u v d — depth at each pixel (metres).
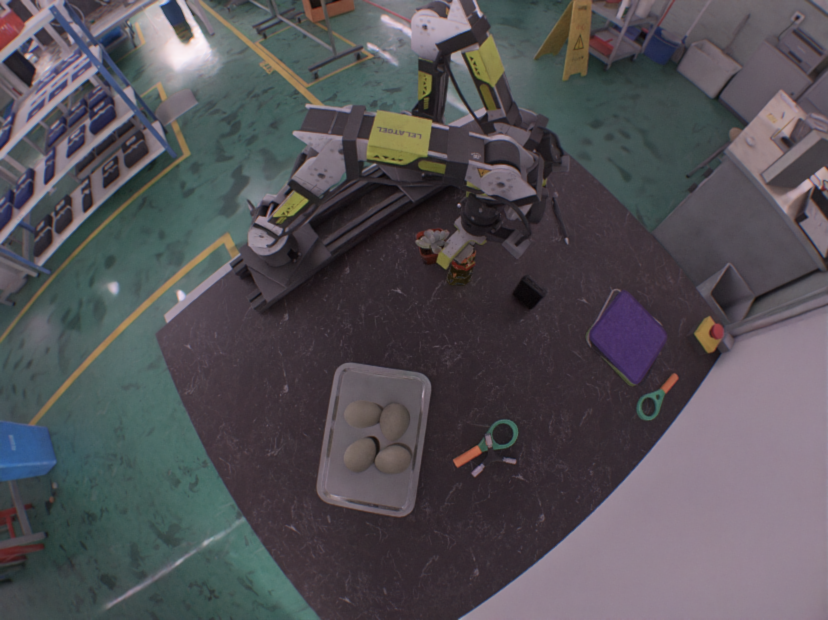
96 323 1.576
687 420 0.615
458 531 0.613
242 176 1.835
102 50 1.224
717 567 0.266
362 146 0.370
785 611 0.155
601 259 0.781
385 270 0.777
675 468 0.515
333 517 0.622
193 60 2.373
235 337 0.736
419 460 0.644
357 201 0.835
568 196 0.836
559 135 1.898
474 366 0.711
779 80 1.526
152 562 1.190
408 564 0.592
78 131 1.411
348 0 2.341
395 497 0.635
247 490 0.635
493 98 0.507
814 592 0.144
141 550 1.205
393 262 0.782
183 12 2.706
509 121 0.546
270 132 1.945
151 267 1.673
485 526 0.614
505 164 0.395
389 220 0.804
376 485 0.642
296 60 2.213
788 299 0.984
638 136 1.925
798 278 1.003
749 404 0.463
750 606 0.190
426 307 0.750
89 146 1.384
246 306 0.757
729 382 0.578
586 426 0.668
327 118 0.366
